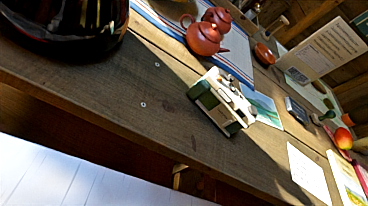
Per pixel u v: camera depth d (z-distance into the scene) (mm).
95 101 273
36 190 215
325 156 621
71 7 221
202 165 332
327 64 744
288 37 1802
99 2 234
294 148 527
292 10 2014
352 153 781
